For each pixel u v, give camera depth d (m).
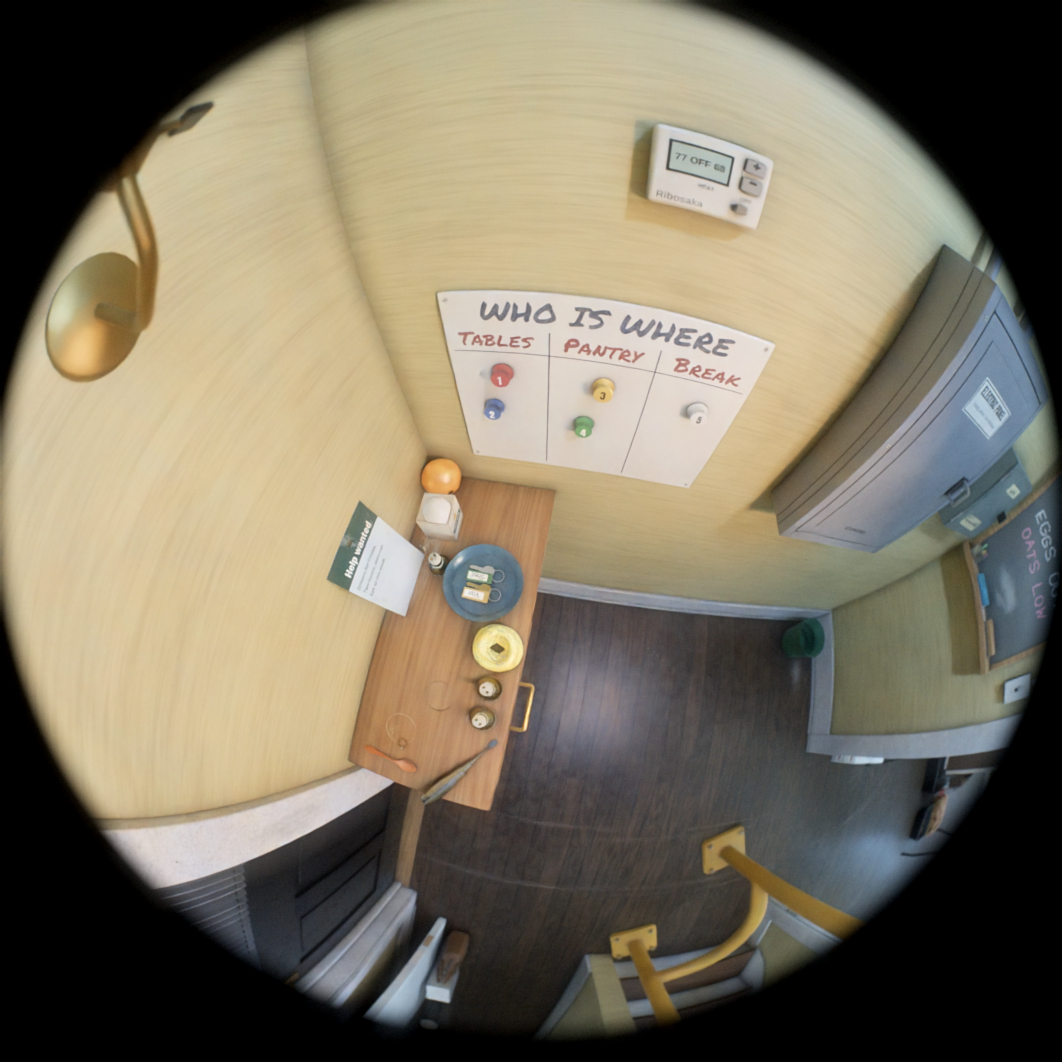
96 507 0.085
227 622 0.232
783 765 0.934
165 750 0.107
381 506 0.553
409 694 0.525
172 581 0.165
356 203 0.237
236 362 0.206
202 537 0.203
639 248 0.266
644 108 0.119
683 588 1.183
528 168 0.204
